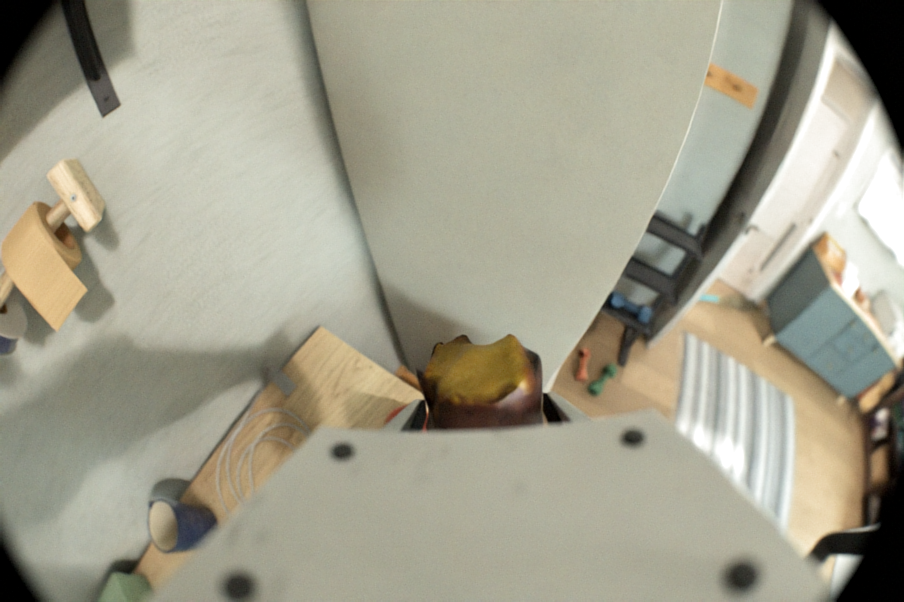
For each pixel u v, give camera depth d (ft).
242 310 1.139
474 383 0.405
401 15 0.548
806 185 3.859
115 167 0.427
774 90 1.051
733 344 4.154
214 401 1.135
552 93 0.558
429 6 0.496
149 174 0.547
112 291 0.560
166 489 0.907
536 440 0.203
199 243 0.832
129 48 0.251
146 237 0.627
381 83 0.787
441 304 1.698
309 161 1.109
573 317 1.127
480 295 1.409
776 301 3.752
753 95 1.170
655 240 3.458
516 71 0.560
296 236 1.253
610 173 0.629
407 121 0.872
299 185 1.130
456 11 0.484
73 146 0.264
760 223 6.479
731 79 1.255
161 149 0.544
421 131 0.879
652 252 3.624
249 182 0.911
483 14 0.464
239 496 1.013
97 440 0.543
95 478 0.510
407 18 0.551
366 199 1.351
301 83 0.852
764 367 3.655
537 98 0.591
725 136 1.790
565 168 0.704
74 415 0.445
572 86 0.514
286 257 1.254
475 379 0.411
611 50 0.387
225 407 1.212
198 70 0.496
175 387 0.907
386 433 0.239
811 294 2.491
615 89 0.456
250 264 1.088
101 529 0.476
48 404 0.334
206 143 0.677
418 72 0.696
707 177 2.303
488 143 0.785
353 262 1.712
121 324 0.621
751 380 3.566
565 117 0.590
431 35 0.574
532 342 1.437
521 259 1.077
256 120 0.794
